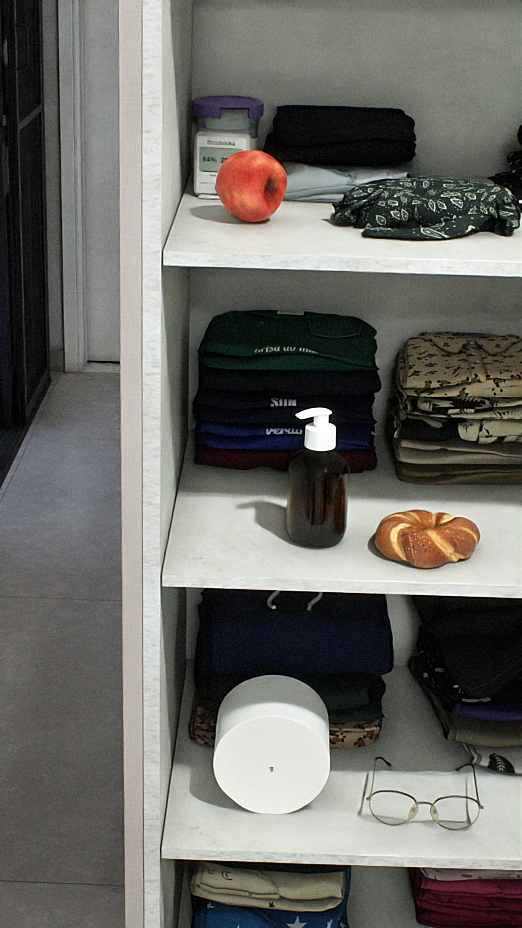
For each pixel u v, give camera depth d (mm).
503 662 1807
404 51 1794
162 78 1384
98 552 4248
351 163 1723
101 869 2897
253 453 1827
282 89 1814
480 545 1650
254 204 1528
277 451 1826
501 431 1789
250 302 1911
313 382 1789
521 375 1773
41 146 5318
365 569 1585
